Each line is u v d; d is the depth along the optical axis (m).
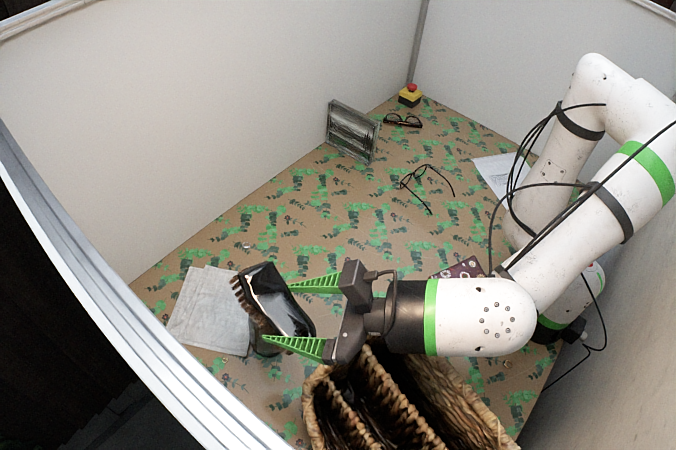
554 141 0.750
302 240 1.126
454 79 1.523
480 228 1.204
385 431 0.800
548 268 0.568
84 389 1.224
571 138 0.707
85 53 0.588
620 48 1.030
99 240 0.837
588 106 0.643
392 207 1.230
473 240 1.171
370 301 0.541
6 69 0.486
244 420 0.164
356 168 1.330
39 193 0.242
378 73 1.436
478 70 1.432
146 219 0.929
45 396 1.066
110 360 1.290
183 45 0.747
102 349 1.204
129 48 0.654
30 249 0.816
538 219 0.865
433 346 0.500
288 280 1.041
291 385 0.867
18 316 0.871
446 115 1.579
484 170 1.374
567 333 0.934
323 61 1.145
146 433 1.486
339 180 1.288
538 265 0.574
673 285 0.720
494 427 0.580
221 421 0.164
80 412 1.262
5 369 0.884
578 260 0.562
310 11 0.978
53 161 0.646
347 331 0.547
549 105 1.322
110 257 0.890
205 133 0.939
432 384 0.706
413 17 1.403
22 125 0.558
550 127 1.368
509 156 1.442
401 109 1.576
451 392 0.657
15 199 0.232
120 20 0.606
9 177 0.245
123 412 1.539
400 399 0.667
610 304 1.109
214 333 0.926
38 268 0.857
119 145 0.757
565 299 0.837
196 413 0.164
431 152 1.416
